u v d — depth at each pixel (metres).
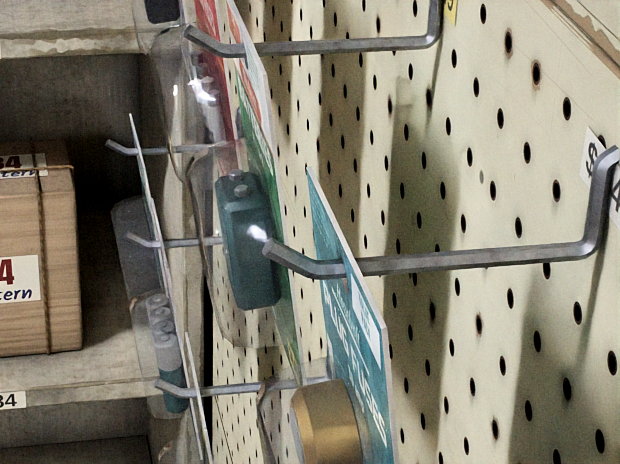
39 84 1.507
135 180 1.582
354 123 0.660
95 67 1.511
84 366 1.292
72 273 1.273
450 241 0.526
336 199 0.708
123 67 1.517
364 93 0.637
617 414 0.387
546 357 0.437
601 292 0.392
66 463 1.689
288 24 0.796
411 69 0.561
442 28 0.518
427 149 0.547
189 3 1.124
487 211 0.482
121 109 1.539
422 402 0.579
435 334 0.554
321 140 0.732
